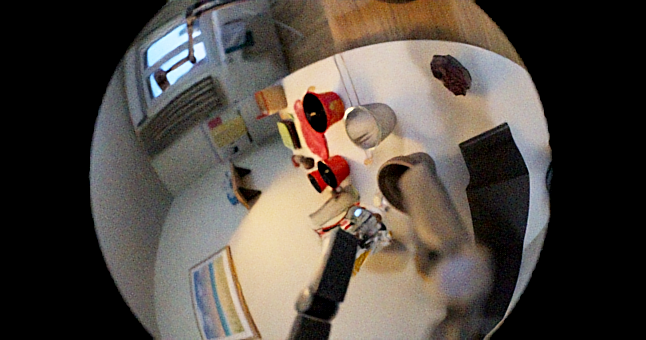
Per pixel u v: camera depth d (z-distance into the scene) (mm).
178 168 1353
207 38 853
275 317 334
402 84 195
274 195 886
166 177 1246
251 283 455
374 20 207
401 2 109
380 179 257
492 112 81
